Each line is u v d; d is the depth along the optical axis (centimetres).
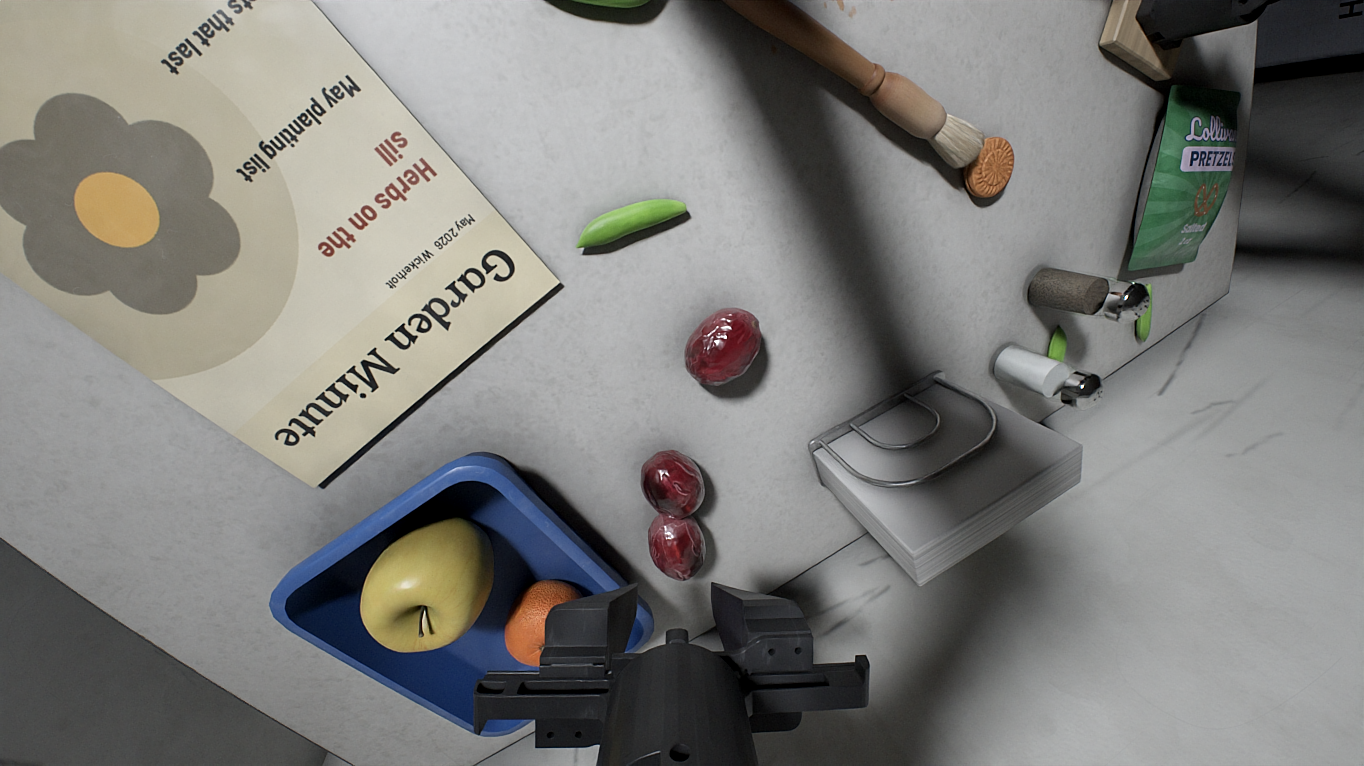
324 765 47.8
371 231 22.9
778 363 33.9
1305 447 34.4
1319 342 41.4
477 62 22.1
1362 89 81.0
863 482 32.5
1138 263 39.9
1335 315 43.0
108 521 23.9
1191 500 35.4
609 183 26.0
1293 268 50.9
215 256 21.2
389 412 26.3
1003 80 31.2
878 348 36.3
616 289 28.3
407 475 28.4
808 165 29.2
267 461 25.6
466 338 26.2
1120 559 34.2
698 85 25.6
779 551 41.1
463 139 23.1
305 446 25.5
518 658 30.5
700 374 28.4
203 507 25.3
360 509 28.2
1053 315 41.3
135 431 22.9
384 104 21.2
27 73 16.6
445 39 21.4
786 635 18.5
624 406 31.3
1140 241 38.7
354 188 22.1
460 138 23.1
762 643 18.2
